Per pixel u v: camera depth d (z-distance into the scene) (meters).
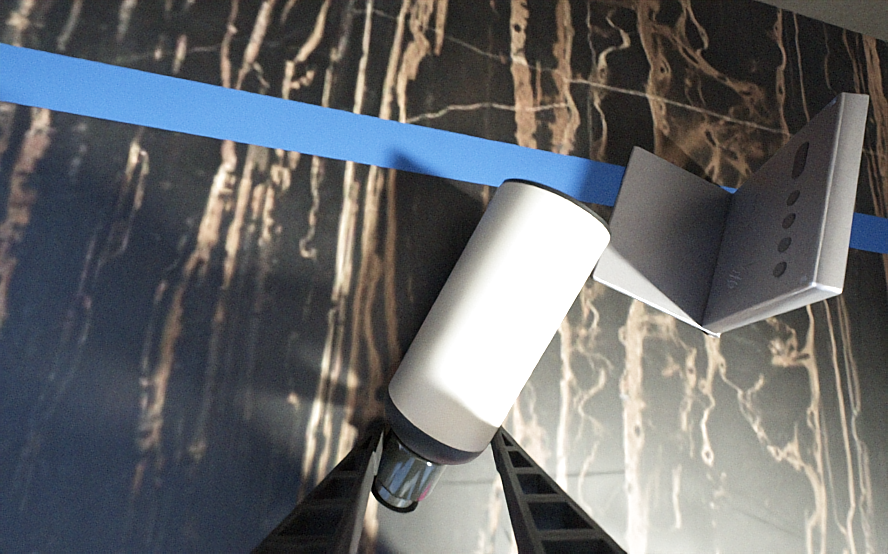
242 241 0.183
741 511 0.215
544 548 0.095
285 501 0.168
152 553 0.155
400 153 0.209
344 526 0.100
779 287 0.160
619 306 0.222
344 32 0.214
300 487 0.170
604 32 0.256
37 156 0.171
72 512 0.152
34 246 0.165
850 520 0.230
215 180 0.185
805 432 0.234
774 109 0.278
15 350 0.157
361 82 0.211
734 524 0.213
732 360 0.232
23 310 0.160
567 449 0.200
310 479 0.172
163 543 0.156
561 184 0.227
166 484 0.160
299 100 0.202
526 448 0.195
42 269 0.164
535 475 0.125
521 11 0.244
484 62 0.231
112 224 0.173
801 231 0.159
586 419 0.205
